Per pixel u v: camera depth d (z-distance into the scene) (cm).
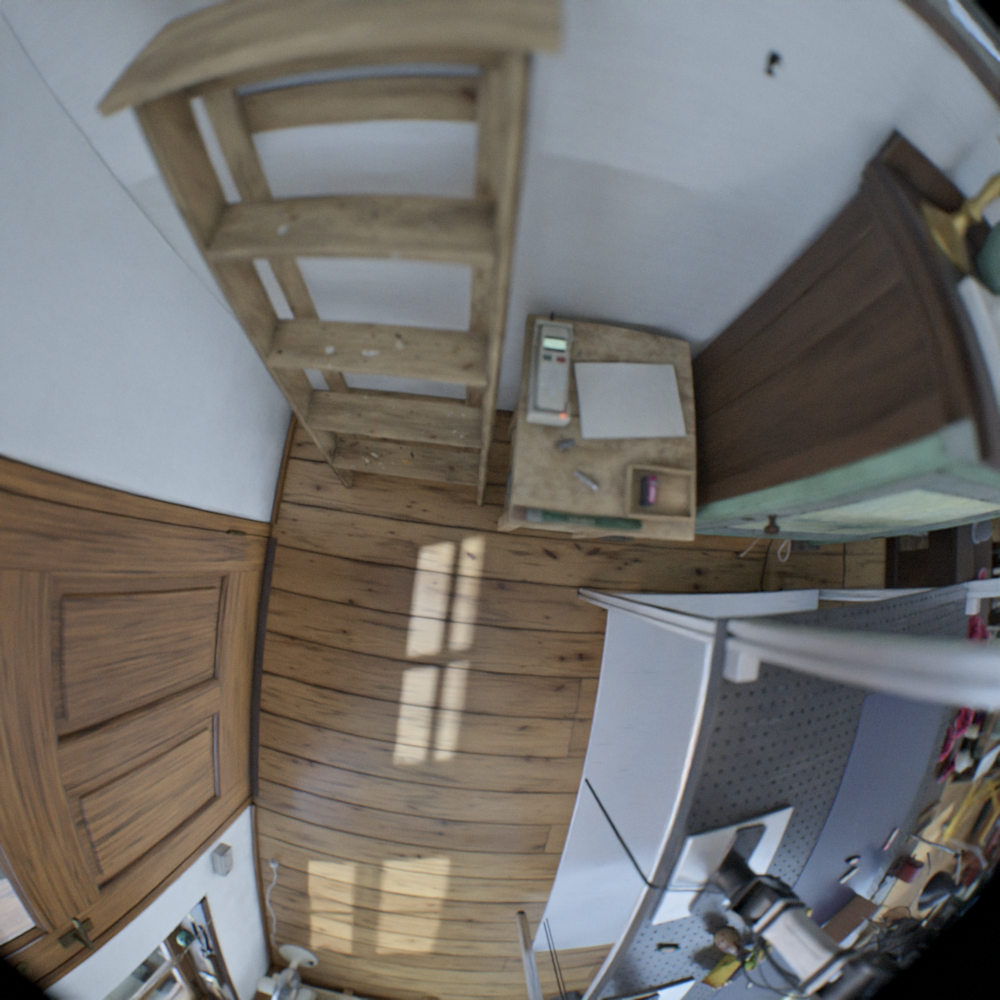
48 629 41.7
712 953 26.5
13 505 36.8
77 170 35.7
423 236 41.8
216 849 75.2
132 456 65.4
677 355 75.2
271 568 129.2
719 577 126.9
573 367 74.5
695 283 62.3
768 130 30.2
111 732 51.4
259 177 44.3
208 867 68.4
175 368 75.8
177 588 83.0
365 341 65.8
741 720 42.2
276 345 66.2
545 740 114.9
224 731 96.7
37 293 36.7
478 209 42.0
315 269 74.3
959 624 40.9
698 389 78.8
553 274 68.8
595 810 88.4
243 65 20.4
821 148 28.6
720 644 46.3
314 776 110.9
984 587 37.2
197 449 87.9
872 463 31.6
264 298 60.7
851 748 38.1
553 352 70.2
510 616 125.7
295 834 103.4
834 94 20.7
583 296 73.5
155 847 51.5
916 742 35.0
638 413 71.4
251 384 110.3
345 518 133.6
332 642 123.6
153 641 71.5
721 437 68.4
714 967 24.2
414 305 84.8
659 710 96.1
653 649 100.8
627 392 72.4
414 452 112.2
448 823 106.7
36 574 40.7
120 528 62.5
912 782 31.6
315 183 52.2
